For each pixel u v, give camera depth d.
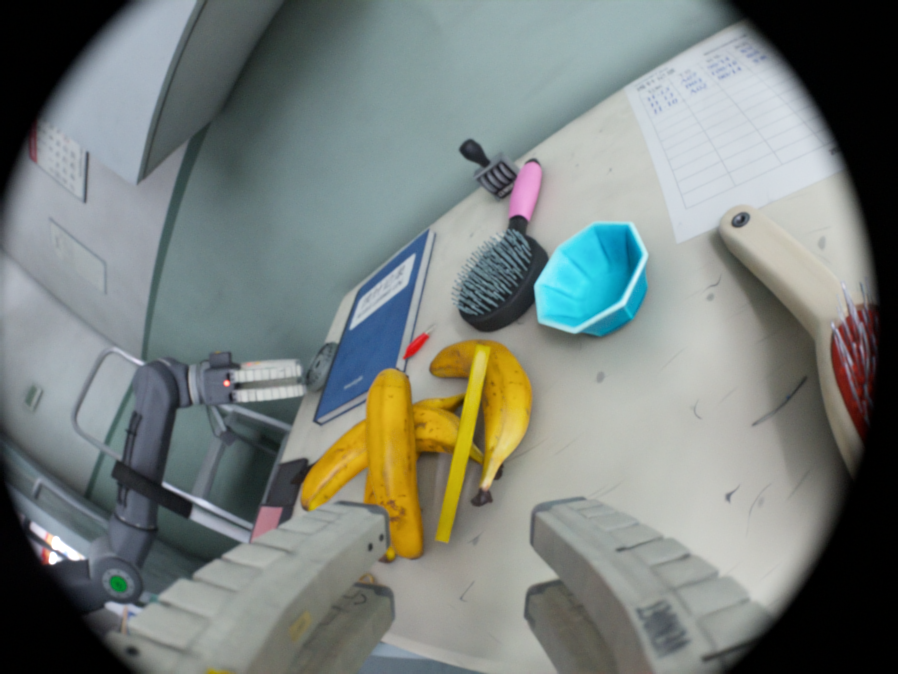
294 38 0.424
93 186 0.684
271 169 0.620
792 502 0.103
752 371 0.152
